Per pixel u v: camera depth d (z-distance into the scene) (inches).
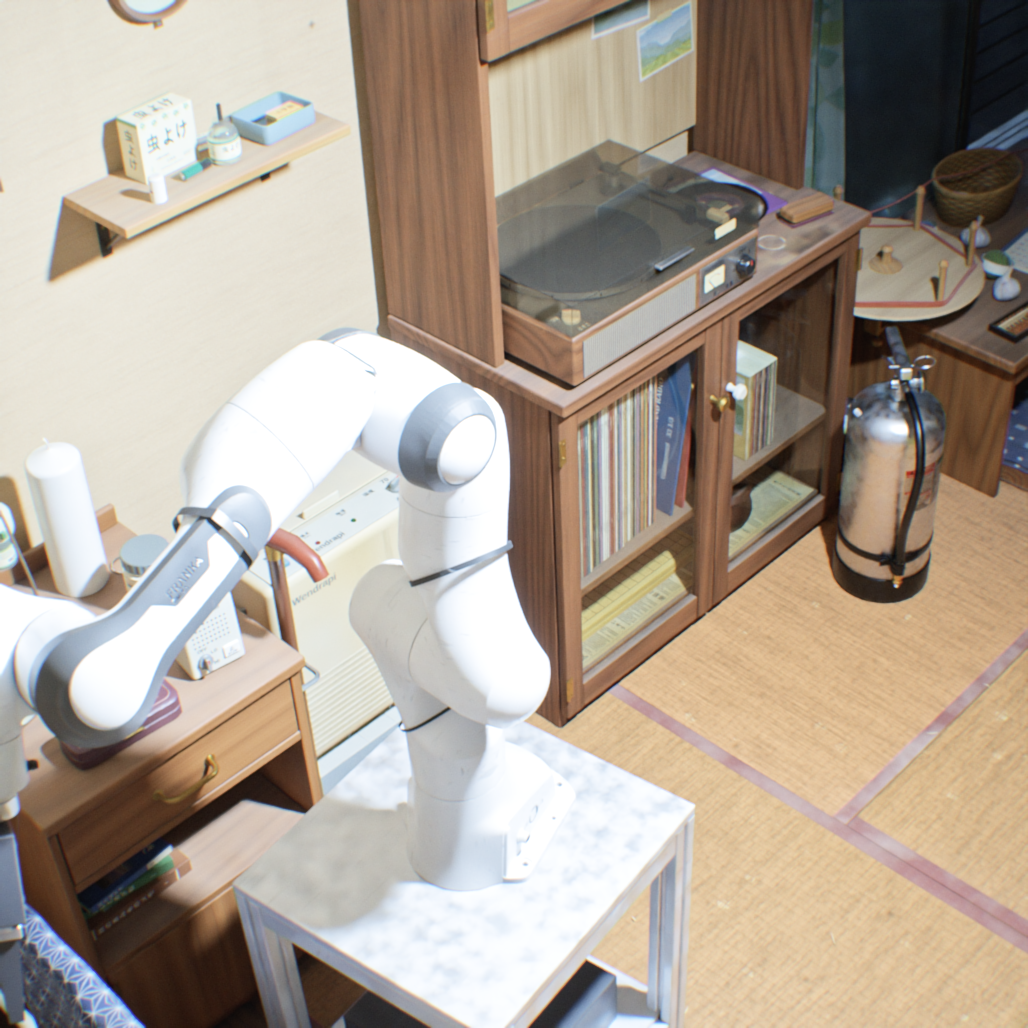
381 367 61.83
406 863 79.66
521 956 75.16
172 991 92.27
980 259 136.77
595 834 80.58
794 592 126.68
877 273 129.36
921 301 125.13
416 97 94.80
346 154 100.54
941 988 98.34
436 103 93.80
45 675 52.33
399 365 61.79
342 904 77.87
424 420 60.07
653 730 116.31
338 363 58.93
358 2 95.97
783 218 114.50
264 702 87.67
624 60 113.14
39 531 95.52
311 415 58.09
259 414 57.75
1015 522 131.90
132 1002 90.07
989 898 103.34
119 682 52.78
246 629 89.54
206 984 94.31
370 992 88.51
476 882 78.06
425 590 68.27
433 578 67.62
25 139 83.77
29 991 74.86
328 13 94.72
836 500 131.29
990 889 103.93
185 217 93.68
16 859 54.33
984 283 133.82
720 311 106.48
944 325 129.16
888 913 103.01
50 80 83.32
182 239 94.21
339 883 78.86
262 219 97.94
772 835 108.50
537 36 90.96
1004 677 118.56
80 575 91.17
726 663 121.10
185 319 96.92
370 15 94.12
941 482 136.27
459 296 101.06
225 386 101.48
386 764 84.71
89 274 90.49
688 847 83.09
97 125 86.65
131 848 84.83
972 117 169.66
